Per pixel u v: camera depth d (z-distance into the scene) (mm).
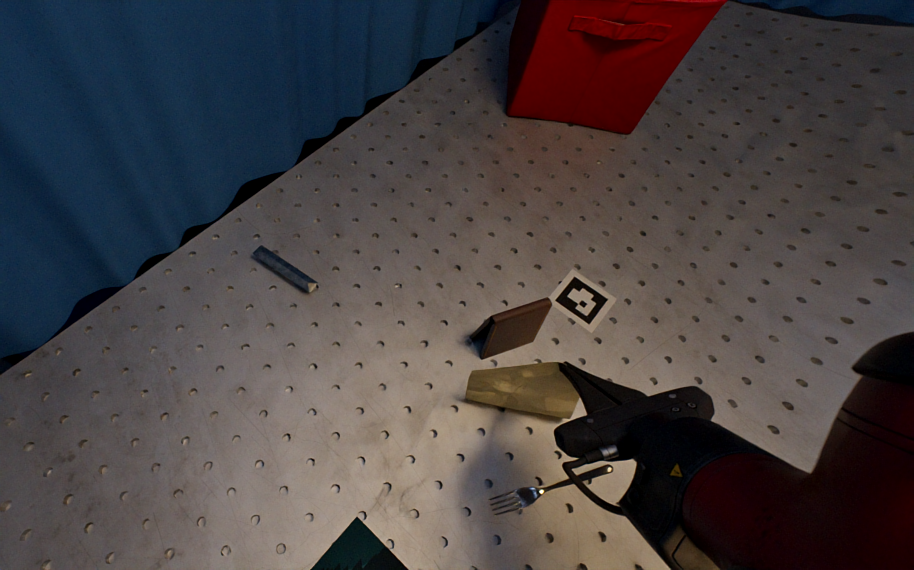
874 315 899
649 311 884
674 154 1078
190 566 666
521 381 695
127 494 717
